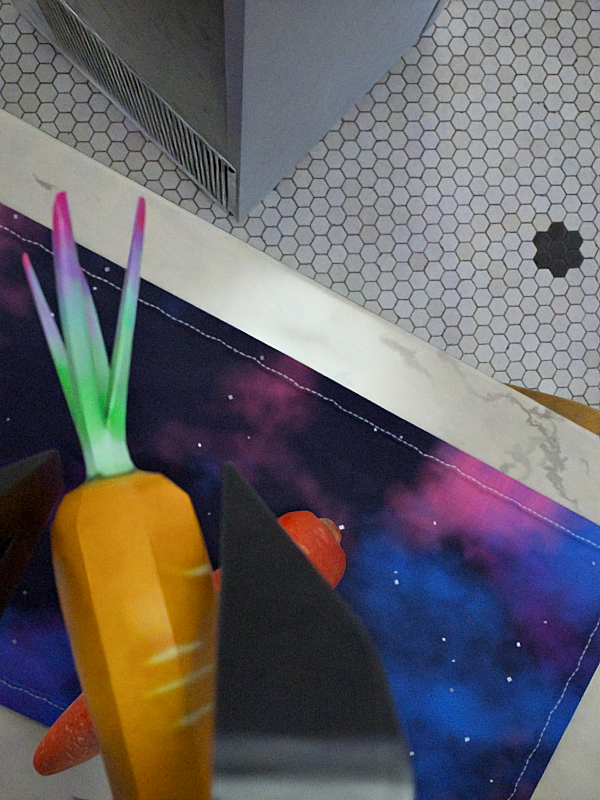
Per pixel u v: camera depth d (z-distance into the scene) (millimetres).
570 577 320
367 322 313
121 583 120
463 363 318
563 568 320
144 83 794
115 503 123
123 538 121
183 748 119
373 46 848
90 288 301
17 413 299
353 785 64
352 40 744
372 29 778
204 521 306
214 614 128
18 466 126
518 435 319
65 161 301
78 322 127
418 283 1078
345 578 311
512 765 318
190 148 878
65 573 123
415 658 314
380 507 312
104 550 120
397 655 313
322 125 973
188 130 820
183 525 128
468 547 316
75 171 301
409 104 1076
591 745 323
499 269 1089
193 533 129
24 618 300
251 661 78
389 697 73
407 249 1077
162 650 119
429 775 315
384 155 1073
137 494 125
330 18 621
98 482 129
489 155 1087
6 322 299
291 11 528
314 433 310
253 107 640
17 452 299
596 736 323
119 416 133
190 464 305
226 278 307
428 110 1078
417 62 1076
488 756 317
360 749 66
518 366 1092
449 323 1083
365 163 1070
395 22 844
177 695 119
